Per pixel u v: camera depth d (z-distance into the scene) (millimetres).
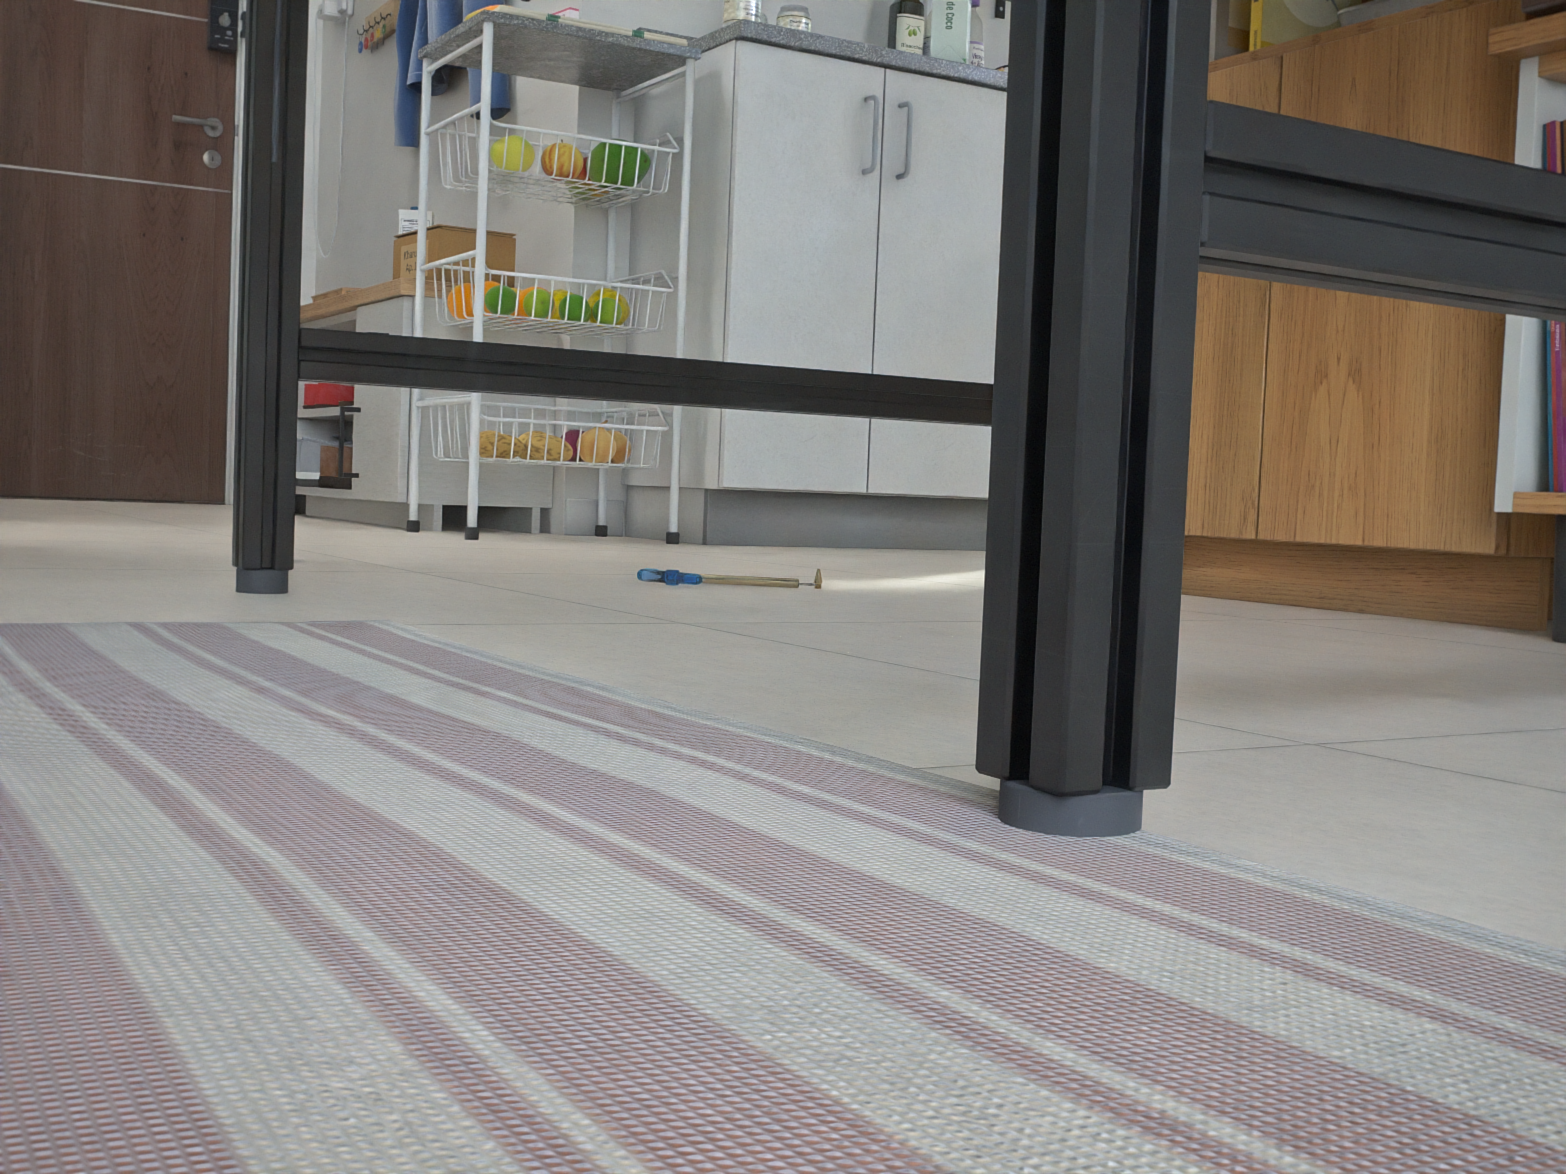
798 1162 242
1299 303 1743
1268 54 1806
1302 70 1740
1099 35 468
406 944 347
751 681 914
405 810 485
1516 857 519
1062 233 480
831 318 3025
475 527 2790
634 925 368
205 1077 265
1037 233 494
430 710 694
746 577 1794
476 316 2769
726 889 405
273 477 1409
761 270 2946
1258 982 344
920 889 413
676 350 2962
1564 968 363
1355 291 577
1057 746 481
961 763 662
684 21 3289
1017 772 504
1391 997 336
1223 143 492
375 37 4225
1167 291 486
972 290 3178
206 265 4592
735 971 337
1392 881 479
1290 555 1844
